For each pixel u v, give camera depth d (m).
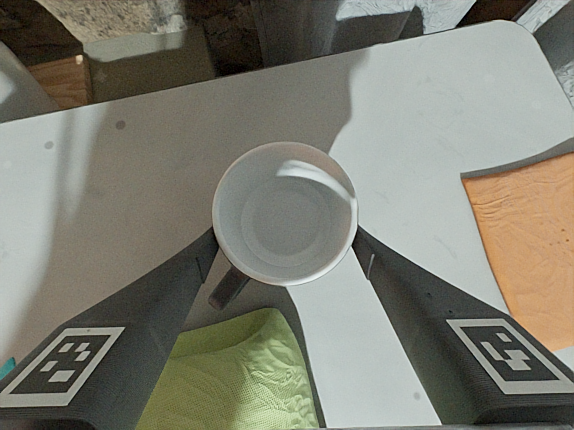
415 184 0.201
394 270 0.083
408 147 0.208
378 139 0.209
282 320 0.162
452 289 0.073
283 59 0.522
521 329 0.058
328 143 0.209
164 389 0.133
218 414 0.129
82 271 0.187
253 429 0.130
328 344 0.175
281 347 0.148
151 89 0.427
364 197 0.198
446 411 0.054
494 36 0.231
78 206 0.198
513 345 0.054
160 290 0.074
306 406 0.144
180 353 0.159
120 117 0.215
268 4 0.393
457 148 0.207
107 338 0.057
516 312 0.174
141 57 0.441
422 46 0.229
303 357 0.174
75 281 0.186
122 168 0.205
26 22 0.391
